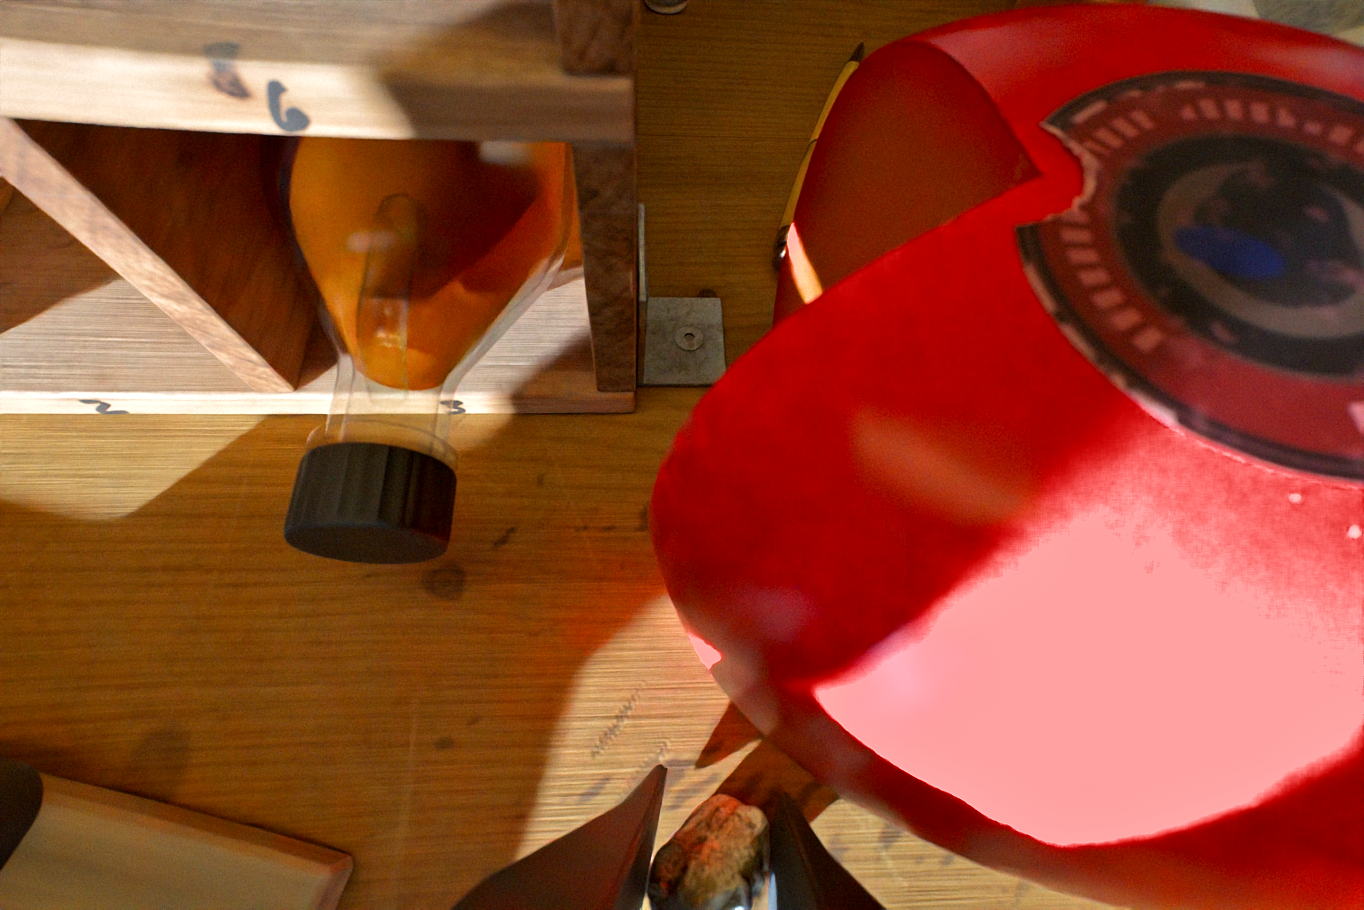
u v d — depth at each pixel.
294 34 0.096
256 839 0.136
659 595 0.173
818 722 0.081
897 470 0.066
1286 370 0.068
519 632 0.167
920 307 0.071
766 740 0.158
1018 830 0.070
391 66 0.095
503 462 0.187
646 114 0.257
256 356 0.162
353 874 0.142
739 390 0.077
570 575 0.174
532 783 0.152
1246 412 0.066
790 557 0.072
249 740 0.153
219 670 0.159
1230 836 0.061
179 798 0.147
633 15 0.088
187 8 0.097
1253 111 0.084
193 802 0.147
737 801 0.135
